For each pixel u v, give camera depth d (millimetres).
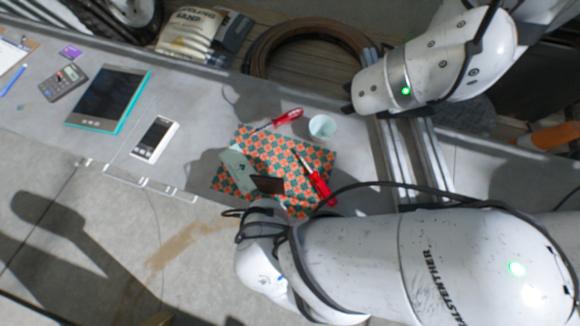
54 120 664
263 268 236
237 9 1596
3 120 667
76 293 1350
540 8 201
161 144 606
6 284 1373
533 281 95
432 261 117
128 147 627
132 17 1344
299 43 1465
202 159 611
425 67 216
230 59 1406
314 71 1377
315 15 1525
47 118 667
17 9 948
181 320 1291
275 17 1559
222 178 586
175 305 1319
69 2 1061
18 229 1495
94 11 1087
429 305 116
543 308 92
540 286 94
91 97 673
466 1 229
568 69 939
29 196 1578
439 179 538
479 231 112
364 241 152
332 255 164
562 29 1047
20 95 700
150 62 743
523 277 95
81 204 1551
